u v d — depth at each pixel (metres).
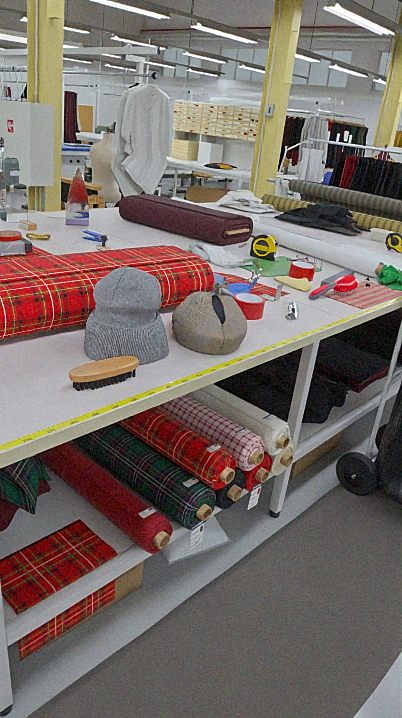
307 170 6.078
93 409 1.061
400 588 1.872
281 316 1.694
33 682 1.427
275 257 2.336
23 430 0.968
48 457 1.759
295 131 9.410
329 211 3.201
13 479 1.536
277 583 1.841
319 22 15.630
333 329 1.666
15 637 1.253
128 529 1.509
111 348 1.230
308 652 1.601
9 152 4.416
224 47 18.261
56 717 1.342
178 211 2.591
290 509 2.220
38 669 1.463
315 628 1.684
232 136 8.139
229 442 1.697
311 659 1.580
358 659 1.593
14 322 1.252
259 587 1.817
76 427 1.006
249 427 1.815
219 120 8.237
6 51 6.223
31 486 1.544
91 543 1.527
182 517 1.565
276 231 2.652
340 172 5.856
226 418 1.785
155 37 20.196
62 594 1.357
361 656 1.604
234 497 1.708
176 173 9.650
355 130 8.589
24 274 1.339
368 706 1.462
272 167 6.692
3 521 1.496
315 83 16.337
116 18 19.552
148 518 1.496
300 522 2.144
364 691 1.497
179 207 2.625
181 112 8.723
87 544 1.521
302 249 2.531
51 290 1.313
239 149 8.597
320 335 1.615
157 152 4.929
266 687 1.483
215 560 1.918
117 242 2.365
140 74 4.639
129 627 1.625
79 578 1.411
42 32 4.201
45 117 4.179
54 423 1.000
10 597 1.322
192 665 1.524
